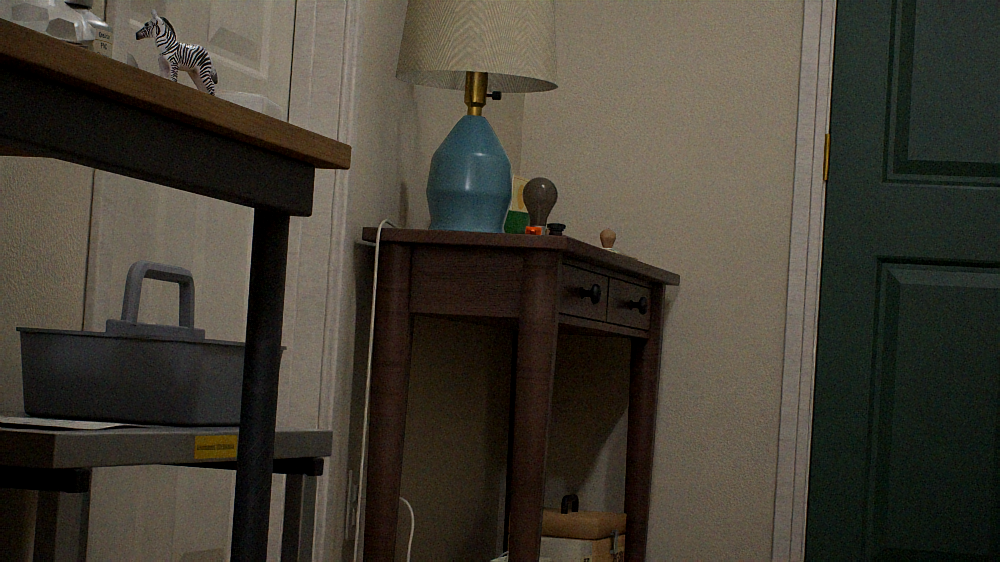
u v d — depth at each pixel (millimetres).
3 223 2539
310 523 2545
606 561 4344
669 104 4656
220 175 1566
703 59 4644
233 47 3403
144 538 3159
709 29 4644
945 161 4514
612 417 4648
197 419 2336
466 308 3690
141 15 3083
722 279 4608
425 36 3725
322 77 3616
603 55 4697
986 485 4458
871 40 4561
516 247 3636
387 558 3691
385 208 3867
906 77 4546
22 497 2618
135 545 3149
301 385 3595
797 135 4572
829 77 4577
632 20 4686
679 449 4610
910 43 4547
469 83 3771
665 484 4613
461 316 3769
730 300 4601
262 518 1724
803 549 4535
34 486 1944
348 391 3727
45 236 2641
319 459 2537
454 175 3746
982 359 4474
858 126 4558
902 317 4518
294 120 3612
